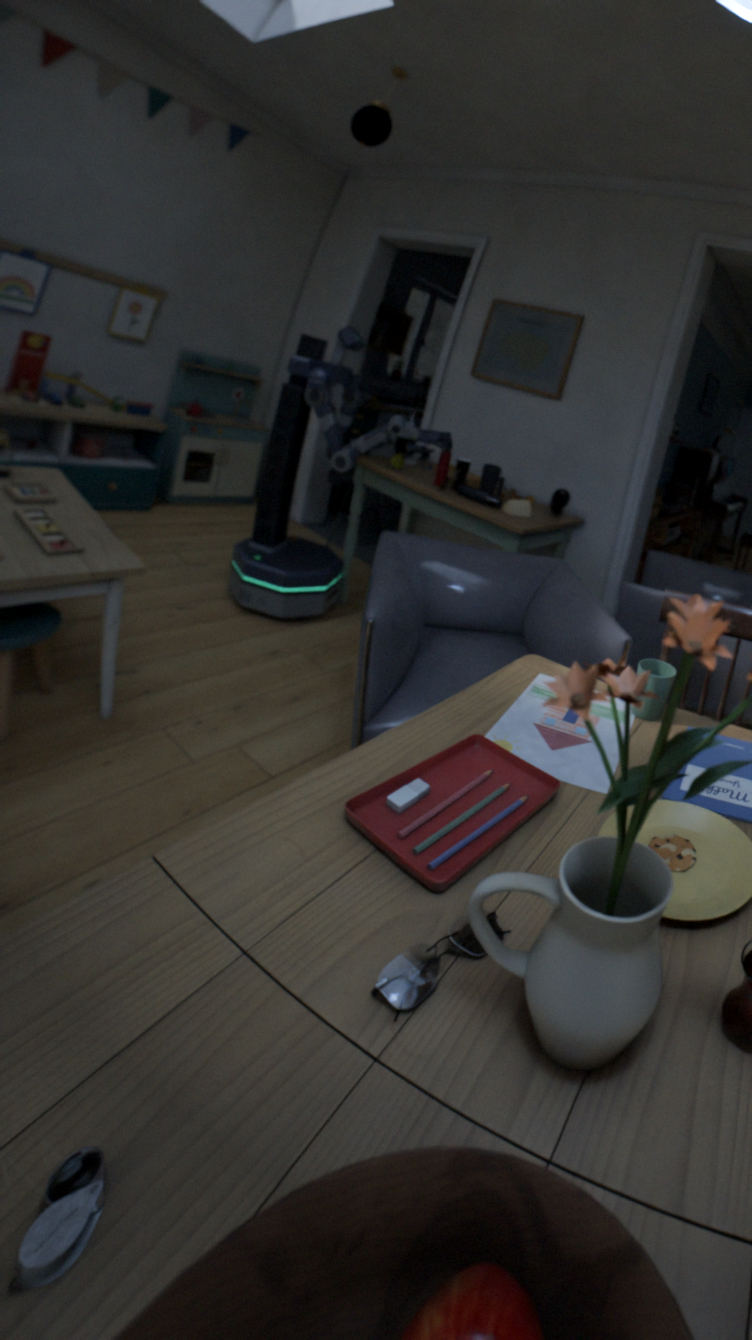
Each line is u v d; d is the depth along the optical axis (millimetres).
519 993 261
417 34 1622
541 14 1490
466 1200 103
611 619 1348
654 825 536
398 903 303
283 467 1753
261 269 2635
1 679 545
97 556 775
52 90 1198
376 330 3658
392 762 487
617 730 331
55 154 1289
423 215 2913
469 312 2718
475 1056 200
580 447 2485
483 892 252
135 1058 112
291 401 1781
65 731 636
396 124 2394
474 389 2626
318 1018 182
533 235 2745
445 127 2382
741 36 1483
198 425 2149
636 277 2604
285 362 2910
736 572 2386
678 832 534
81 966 133
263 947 208
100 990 129
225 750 879
